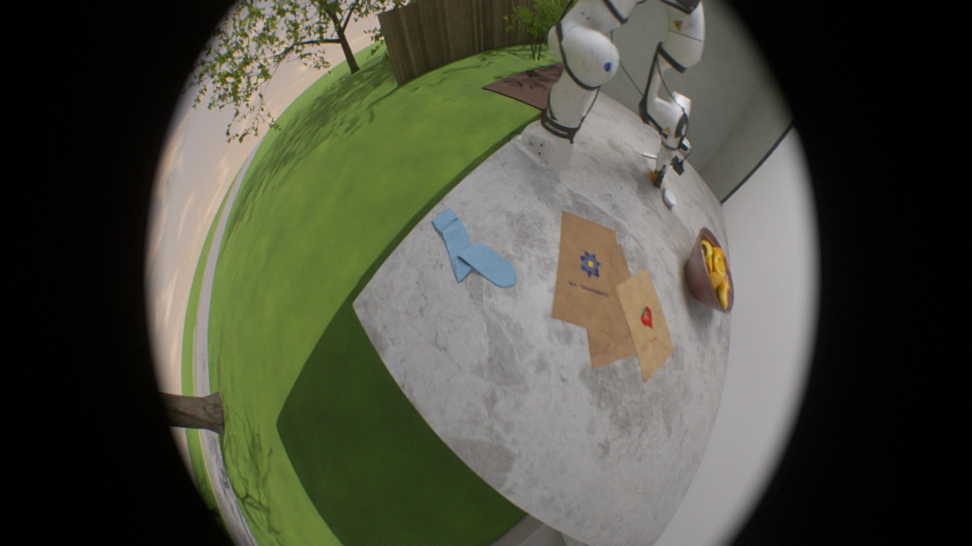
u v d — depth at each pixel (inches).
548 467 10.74
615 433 10.91
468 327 15.19
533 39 188.64
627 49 32.38
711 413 8.05
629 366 12.81
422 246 17.98
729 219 15.77
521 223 18.20
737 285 11.36
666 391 11.15
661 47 5.47
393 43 91.99
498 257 16.95
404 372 14.10
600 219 18.04
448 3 87.69
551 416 12.31
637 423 10.77
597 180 20.10
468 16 111.15
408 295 16.37
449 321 15.43
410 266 17.33
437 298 16.14
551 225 17.98
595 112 27.16
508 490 10.27
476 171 21.04
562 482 10.03
